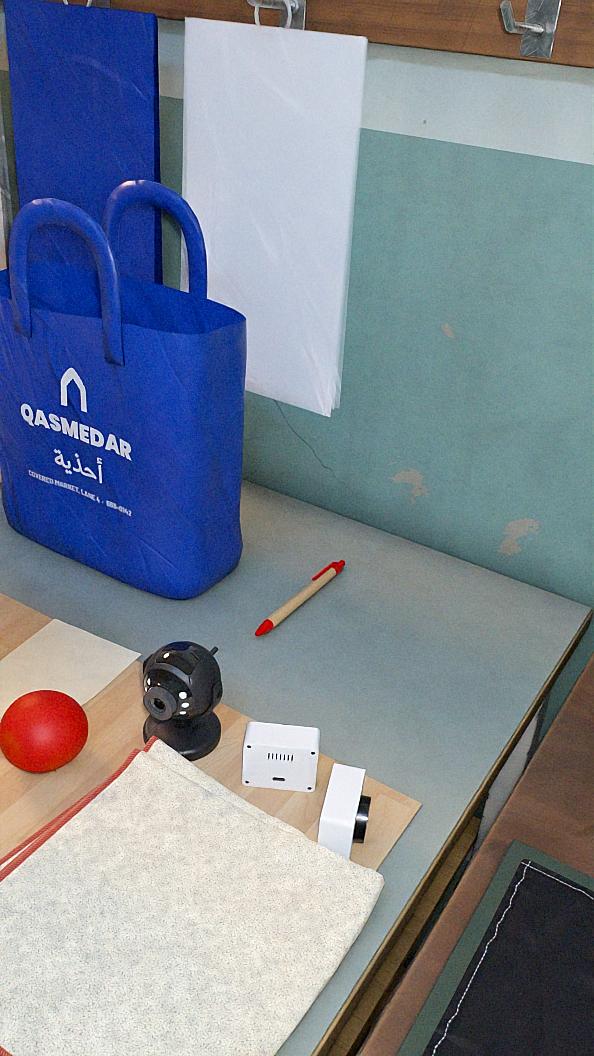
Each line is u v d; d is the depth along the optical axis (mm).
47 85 882
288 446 971
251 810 611
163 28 847
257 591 837
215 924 532
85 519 826
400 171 783
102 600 810
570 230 729
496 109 721
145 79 821
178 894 548
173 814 598
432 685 742
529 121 712
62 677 716
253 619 801
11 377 801
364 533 935
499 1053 485
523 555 873
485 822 973
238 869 565
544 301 763
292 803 625
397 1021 502
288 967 512
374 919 555
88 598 811
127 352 711
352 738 685
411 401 869
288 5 727
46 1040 469
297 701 715
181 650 631
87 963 507
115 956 511
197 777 630
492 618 825
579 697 741
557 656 785
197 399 717
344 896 551
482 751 682
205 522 786
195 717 651
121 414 744
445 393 847
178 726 662
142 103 833
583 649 881
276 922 536
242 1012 489
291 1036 491
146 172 861
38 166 927
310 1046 487
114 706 694
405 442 892
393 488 921
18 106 911
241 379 760
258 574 860
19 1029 474
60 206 685
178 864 566
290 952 520
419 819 623
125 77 832
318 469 962
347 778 594
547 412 801
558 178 717
